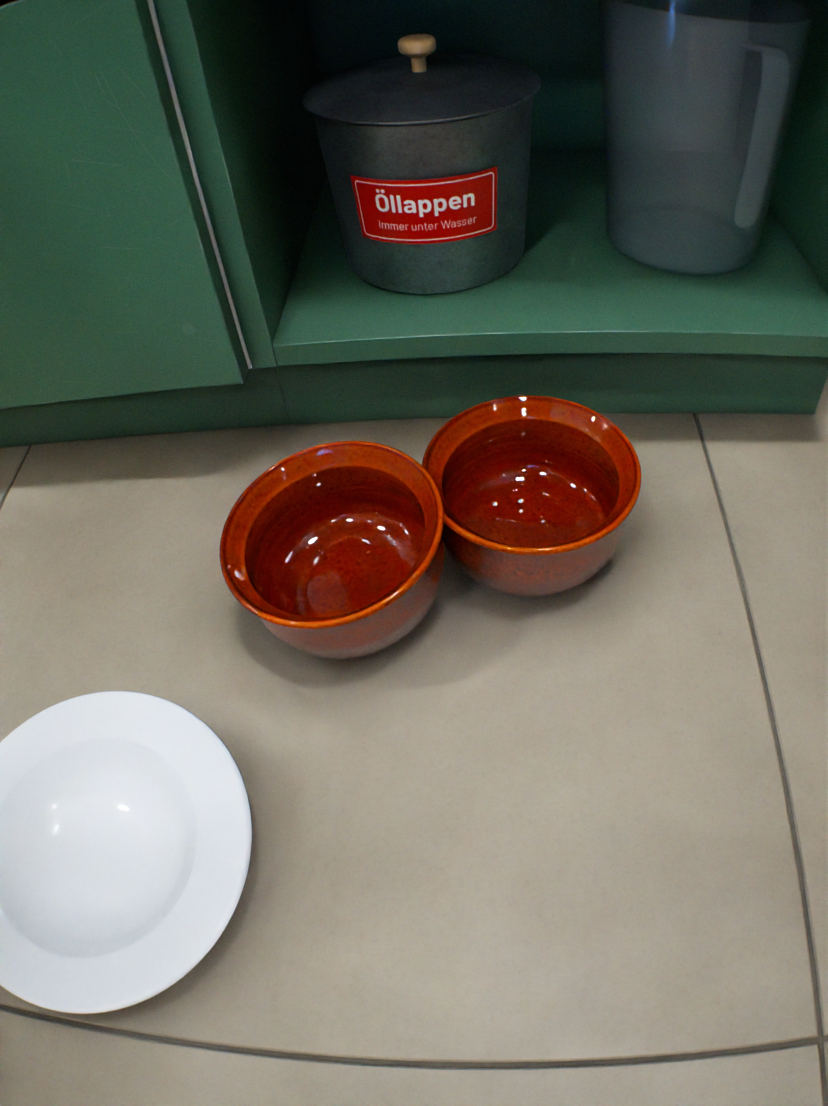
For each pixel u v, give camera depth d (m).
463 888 0.399
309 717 0.472
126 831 0.420
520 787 0.432
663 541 0.532
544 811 0.422
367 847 0.418
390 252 0.513
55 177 0.389
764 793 0.412
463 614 0.510
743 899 0.376
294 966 0.378
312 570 0.527
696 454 0.582
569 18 0.585
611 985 0.357
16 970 0.341
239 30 0.414
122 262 0.439
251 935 0.390
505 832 0.417
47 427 0.648
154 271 0.445
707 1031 0.335
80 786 0.432
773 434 0.590
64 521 0.599
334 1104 0.331
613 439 0.496
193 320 0.476
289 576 0.524
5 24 0.311
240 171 0.435
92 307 0.466
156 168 0.389
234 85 0.413
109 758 0.432
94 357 0.500
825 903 0.367
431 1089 0.333
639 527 0.542
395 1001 0.363
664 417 0.611
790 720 0.438
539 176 0.654
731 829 0.402
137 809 0.428
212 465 0.621
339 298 0.546
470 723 0.461
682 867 0.392
